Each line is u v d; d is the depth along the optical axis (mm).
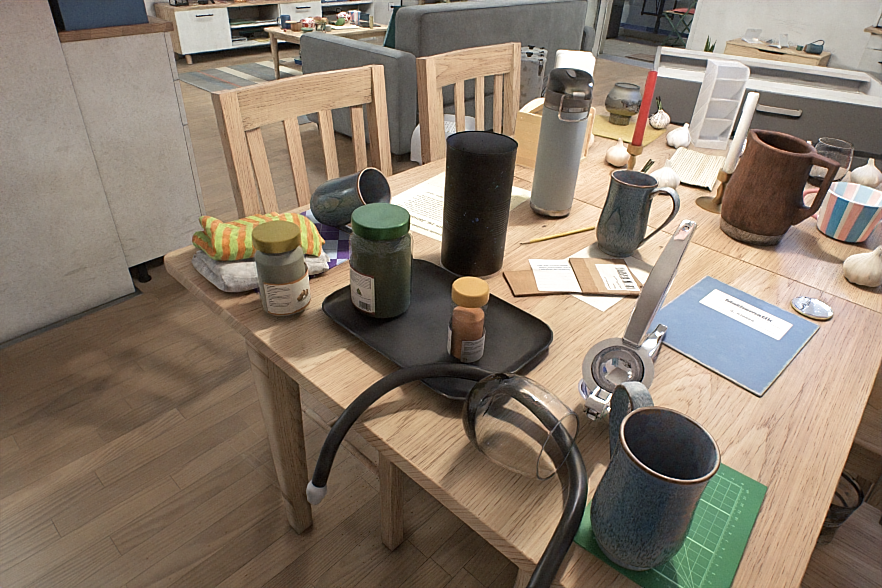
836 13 4707
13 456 1408
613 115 1554
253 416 1569
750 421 623
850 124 1653
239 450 1467
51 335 1817
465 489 531
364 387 641
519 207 1071
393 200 1070
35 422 1506
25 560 1182
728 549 486
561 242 960
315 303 775
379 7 6873
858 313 819
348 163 3218
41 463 1395
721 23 5350
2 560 1178
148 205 1961
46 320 1849
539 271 865
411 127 3137
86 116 1698
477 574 1216
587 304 805
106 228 1875
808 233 1041
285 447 1097
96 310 1940
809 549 492
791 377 690
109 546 1222
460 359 663
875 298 857
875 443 981
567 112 919
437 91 1427
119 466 1403
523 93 2450
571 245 953
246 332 727
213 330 1882
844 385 681
